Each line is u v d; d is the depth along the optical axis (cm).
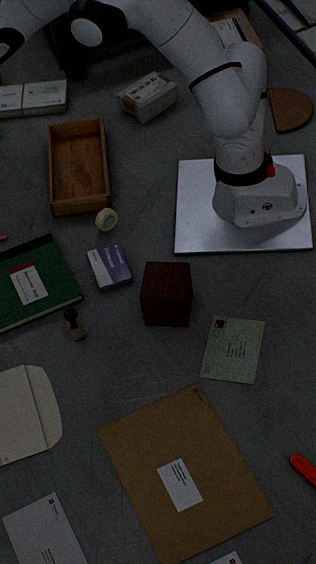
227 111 169.9
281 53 243.2
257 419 167.4
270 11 274.9
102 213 201.8
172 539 153.2
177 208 206.1
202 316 185.4
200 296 189.1
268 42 247.3
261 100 183.5
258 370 174.8
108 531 155.9
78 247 203.0
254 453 162.8
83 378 178.5
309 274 189.6
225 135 173.6
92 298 192.3
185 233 200.4
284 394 170.4
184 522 155.0
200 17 169.2
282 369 174.3
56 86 240.5
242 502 156.3
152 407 171.6
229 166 190.0
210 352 178.8
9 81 249.5
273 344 178.5
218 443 164.6
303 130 220.8
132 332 184.8
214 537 152.5
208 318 184.9
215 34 170.9
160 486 160.2
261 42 247.7
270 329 181.1
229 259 195.2
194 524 154.5
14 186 219.6
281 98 228.5
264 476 159.4
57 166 221.1
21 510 160.5
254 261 193.9
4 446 169.2
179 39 167.5
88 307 190.7
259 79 177.2
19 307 189.7
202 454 163.4
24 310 189.0
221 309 186.1
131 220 206.8
